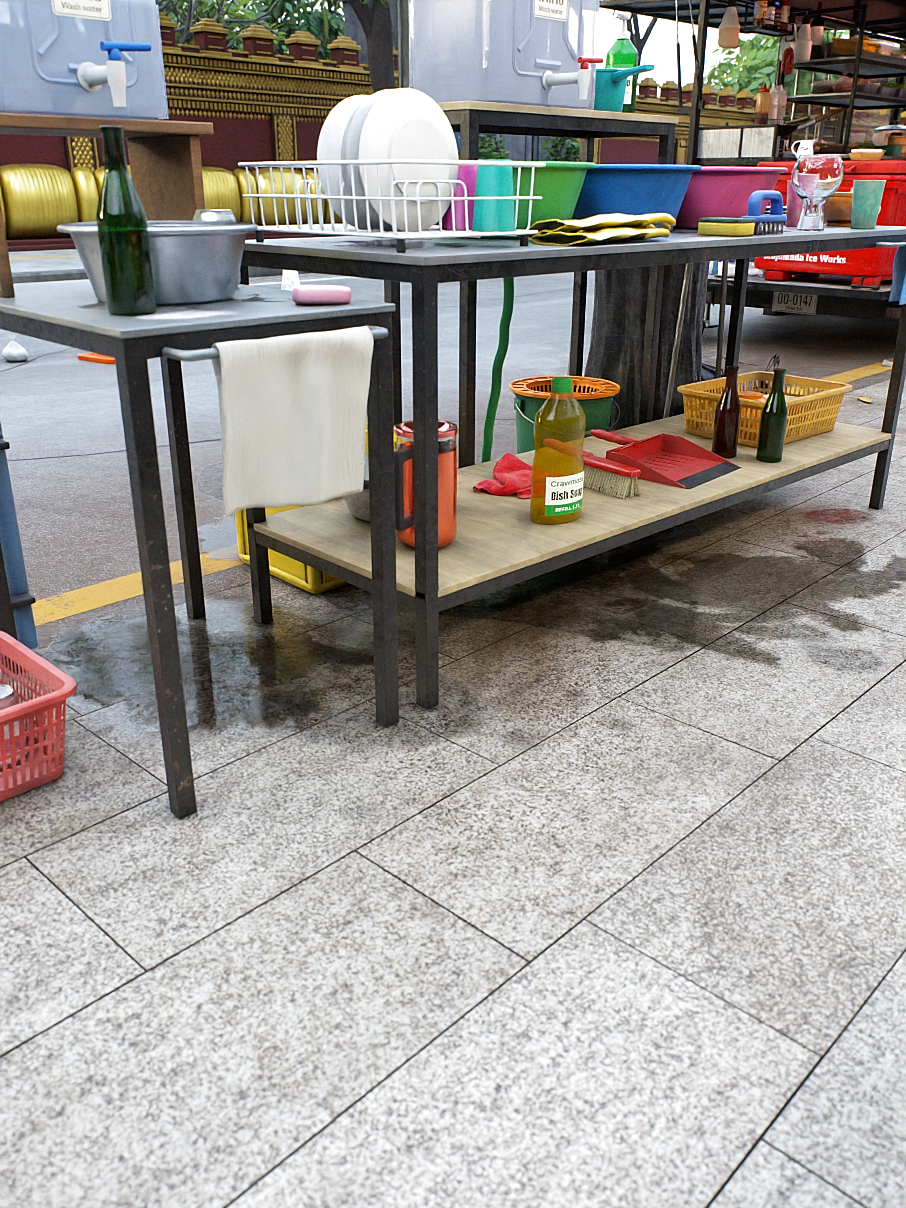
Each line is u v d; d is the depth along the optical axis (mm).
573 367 2919
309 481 1298
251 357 1200
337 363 1290
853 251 4820
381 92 1533
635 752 1567
